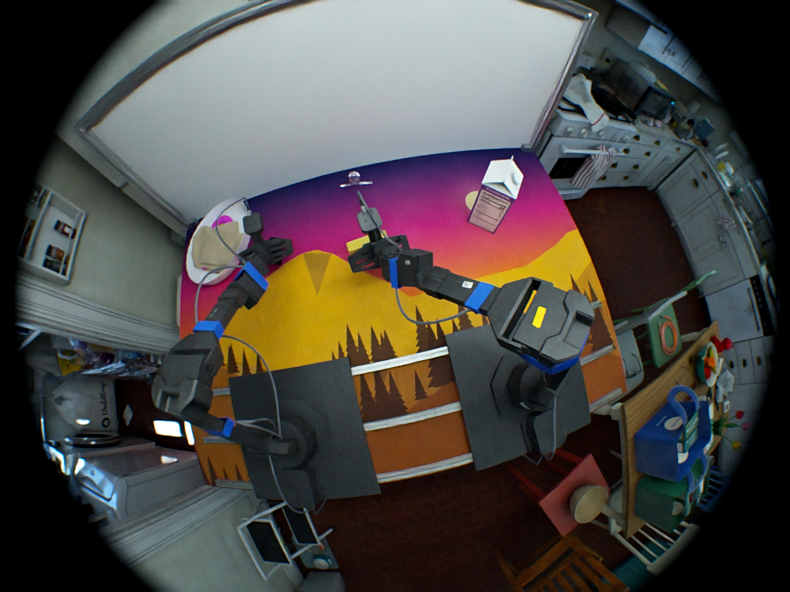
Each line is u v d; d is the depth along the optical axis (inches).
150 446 49.55
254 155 26.06
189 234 31.90
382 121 26.70
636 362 41.15
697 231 55.60
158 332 36.82
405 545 47.23
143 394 57.95
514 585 28.51
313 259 29.81
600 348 25.87
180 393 9.33
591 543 41.23
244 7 8.71
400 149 31.91
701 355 26.97
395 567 44.86
